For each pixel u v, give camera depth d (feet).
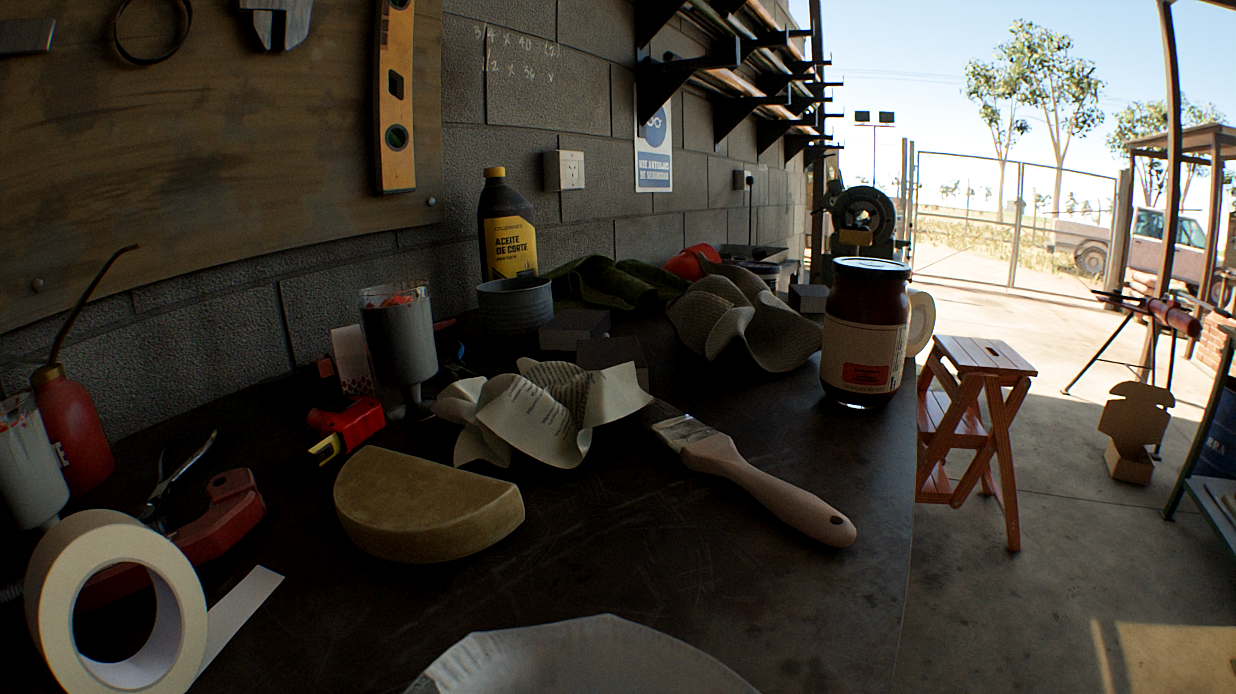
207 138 1.115
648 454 1.112
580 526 0.858
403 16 1.648
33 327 0.621
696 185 4.995
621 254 3.909
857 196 6.042
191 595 0.413
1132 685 1.914
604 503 0.929
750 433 1.197
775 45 4.528
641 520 0.876
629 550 0.794
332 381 1.548
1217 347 7.096
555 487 0.981
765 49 5.052
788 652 0.565
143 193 0.938
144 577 0.465
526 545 0.800
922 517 4.731
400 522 0.705
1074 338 10.909
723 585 0.706
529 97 2.670
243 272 1.417
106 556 0.283
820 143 9.655
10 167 0.417
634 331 2.089
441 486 0.810
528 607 0.657
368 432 1.124
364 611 0.600
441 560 0.725
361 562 0.707
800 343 1.638
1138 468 4.356
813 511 0.802
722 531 0.838
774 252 5.062
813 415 1.278
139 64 0.759
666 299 2.490
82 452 0.653
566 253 3.282
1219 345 7.012
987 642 2.935
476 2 2.120
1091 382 7.841
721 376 1.572
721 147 5.457
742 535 0.824
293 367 1.526
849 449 1.093
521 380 1.050
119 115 0.765
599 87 3.255
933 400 4.585
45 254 0.620
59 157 0.593
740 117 5.039
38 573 0.177
